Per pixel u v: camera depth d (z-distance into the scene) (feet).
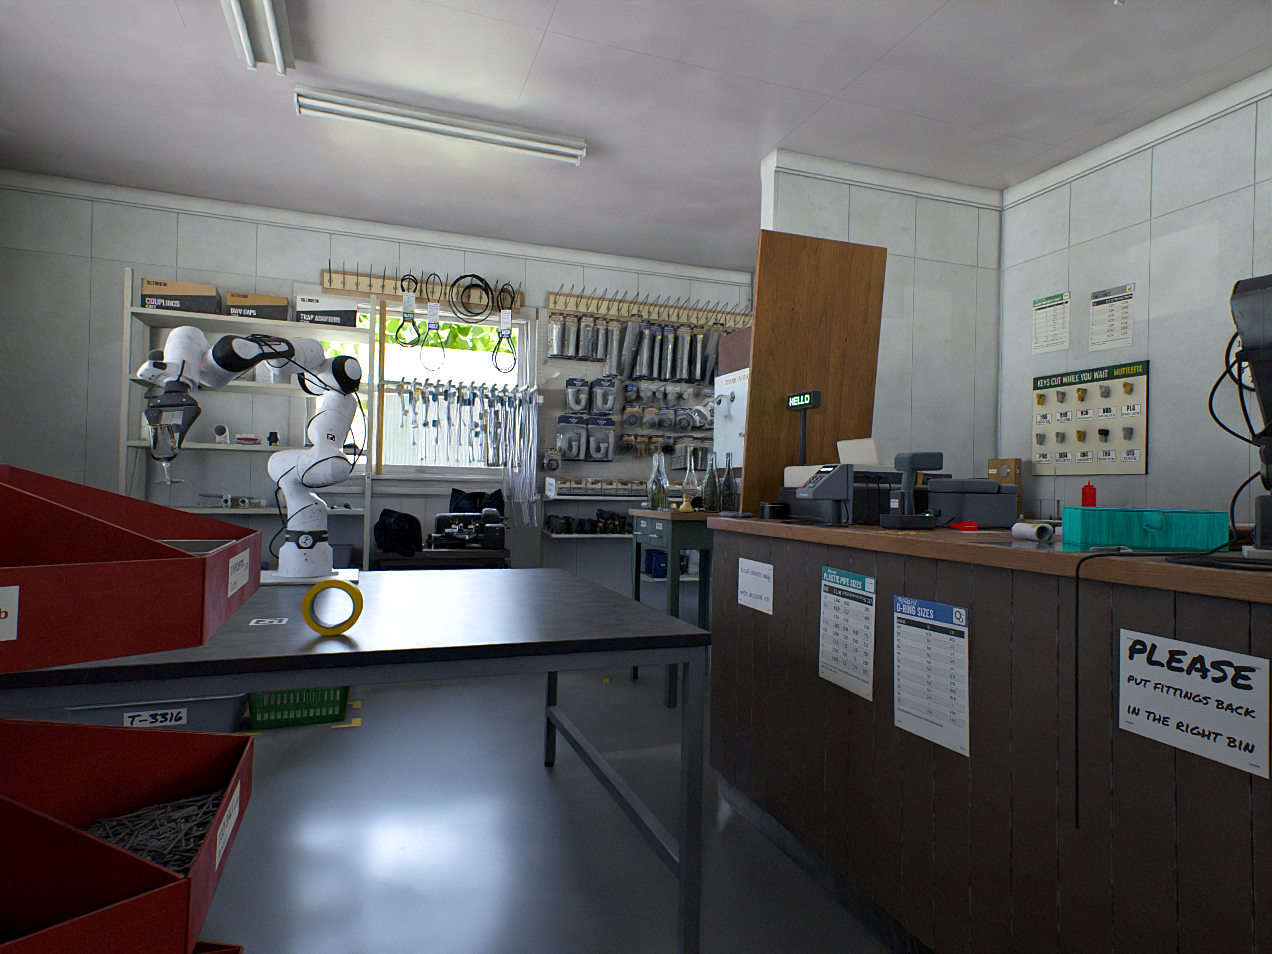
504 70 10.105
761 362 8.438
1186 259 10.720
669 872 6.673
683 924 5.261
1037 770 4.347
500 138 11.512
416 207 15.143
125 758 3.112
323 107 10.718
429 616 5.723
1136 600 3.824
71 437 14.268
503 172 13.346
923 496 7.377
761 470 8.566
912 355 13.103
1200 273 10.538
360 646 4.638
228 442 14.157
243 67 10.256
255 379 15.300
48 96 11.263
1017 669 4.488
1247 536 4.648
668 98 10.709
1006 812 4.545
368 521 14.604
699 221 15.526
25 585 1.952
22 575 1.948
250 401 15.266
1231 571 3.348
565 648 4.938
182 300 13.803
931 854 5.119
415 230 16.320
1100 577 3.916
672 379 18.175
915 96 10.550
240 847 7.013
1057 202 12.698
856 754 5.896
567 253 17.458
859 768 5.858
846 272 8.695
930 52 9.516
